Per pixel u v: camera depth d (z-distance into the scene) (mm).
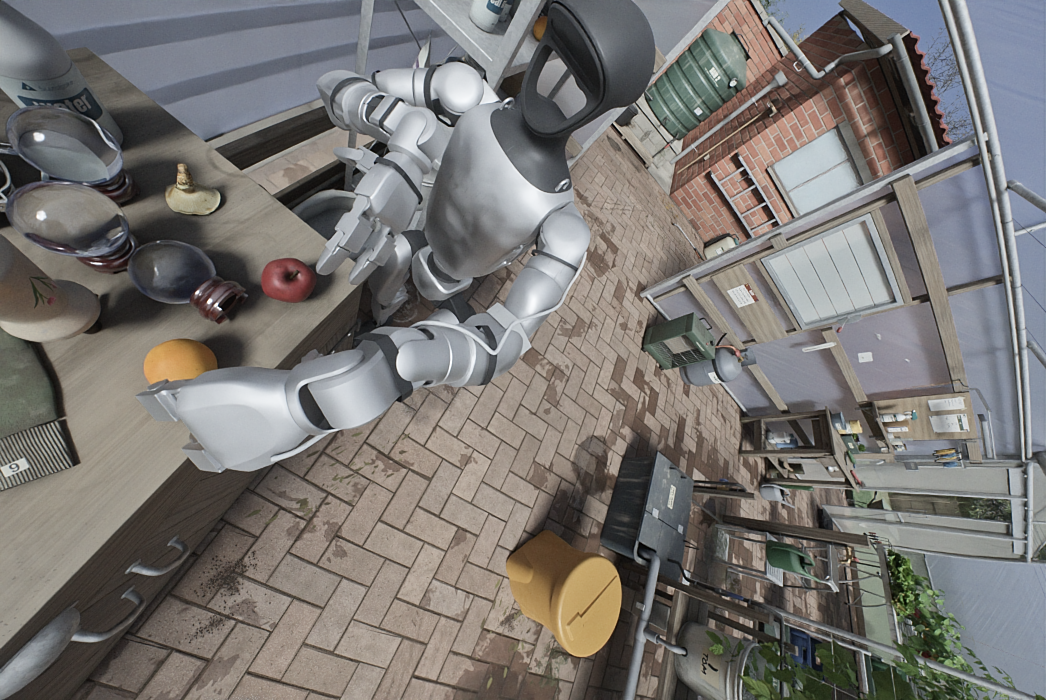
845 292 1736
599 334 2090
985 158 1004
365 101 332
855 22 2677
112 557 284
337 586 919
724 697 906
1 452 215
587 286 2166
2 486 210
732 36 2752
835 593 3561
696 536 2079
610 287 2329
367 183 304
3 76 217
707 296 2234
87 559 231
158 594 681
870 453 2627
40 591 209
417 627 1002
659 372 2382
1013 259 1192
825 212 1469
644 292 2506
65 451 240
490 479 1352
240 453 196
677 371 2552
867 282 1628
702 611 1277
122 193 307
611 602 1060
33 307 197
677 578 1457
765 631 1438
